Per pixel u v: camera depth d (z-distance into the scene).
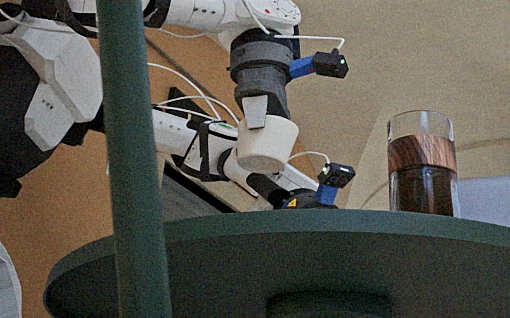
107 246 0.775
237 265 0.838
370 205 7.366
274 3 1.244
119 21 0.350
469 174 7.876
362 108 6.603
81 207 4.048
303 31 5.789
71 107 1.396
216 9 1.184
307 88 6.456
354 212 0.729
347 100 6.546
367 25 5.743
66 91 1.360
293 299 0.914
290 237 0.769
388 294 0.931
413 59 6.137
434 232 0.732
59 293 0.918
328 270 0.855
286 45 1.225
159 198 0.340
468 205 0.961
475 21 5.728
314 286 0.902
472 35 5.876
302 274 0.866
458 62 6.184
